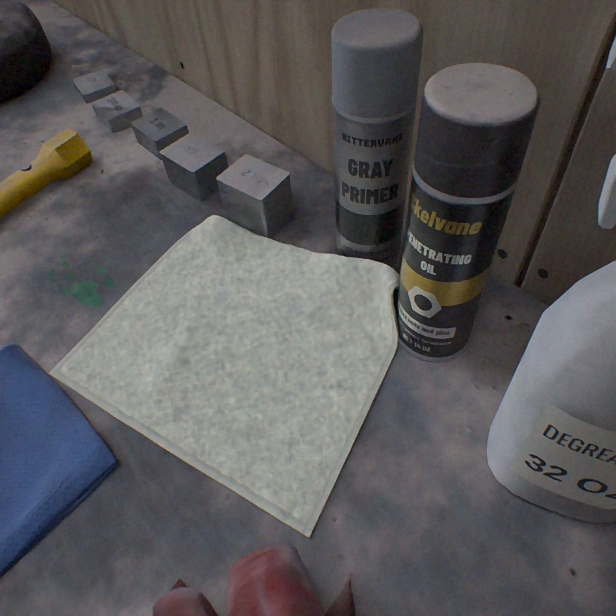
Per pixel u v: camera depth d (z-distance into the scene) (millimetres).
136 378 399
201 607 268
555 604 282
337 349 403
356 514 322
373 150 352
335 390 378
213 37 622
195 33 652
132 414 378
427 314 353
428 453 344
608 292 211
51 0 1037
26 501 337
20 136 671
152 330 431
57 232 532
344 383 381
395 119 337
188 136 567
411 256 331
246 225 507
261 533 318
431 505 322
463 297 335
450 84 264
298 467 341
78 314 453
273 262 474
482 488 326
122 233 523
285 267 469
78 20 937
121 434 371
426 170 278
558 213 374
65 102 725
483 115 242
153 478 347
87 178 594
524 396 264
